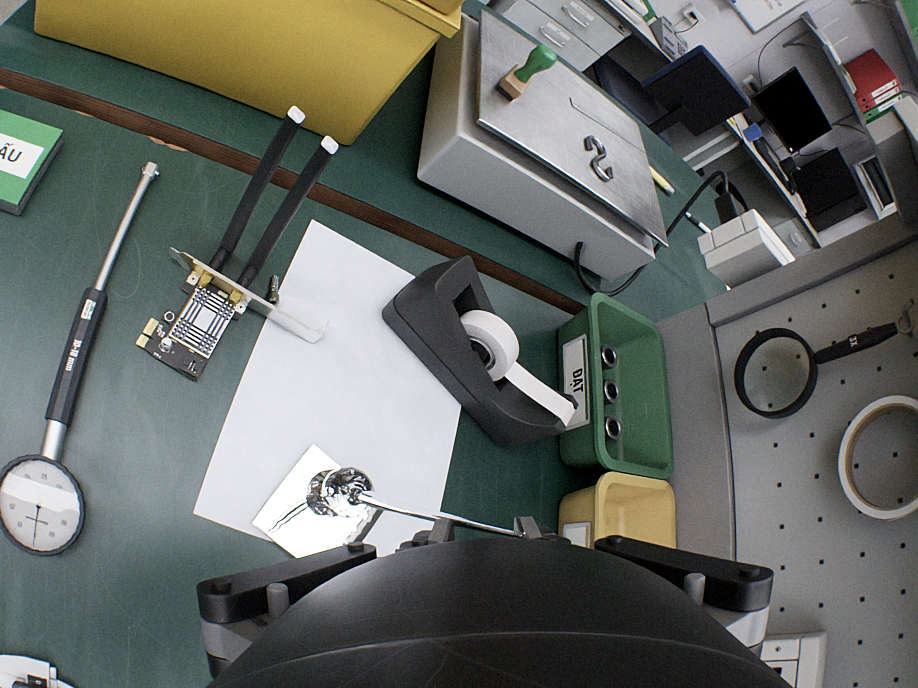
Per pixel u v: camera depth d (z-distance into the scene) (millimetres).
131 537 239
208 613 91
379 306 394
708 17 1893
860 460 298
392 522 337
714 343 461
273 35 319
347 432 343
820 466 329
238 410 304
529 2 1513
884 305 311
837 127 2261
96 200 287
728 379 440
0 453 207
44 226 260
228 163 382
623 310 486
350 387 356
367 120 402
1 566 184
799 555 316
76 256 270
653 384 495
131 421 263
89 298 255
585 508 394
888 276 311
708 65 1488
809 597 291
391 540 331
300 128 410
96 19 281
